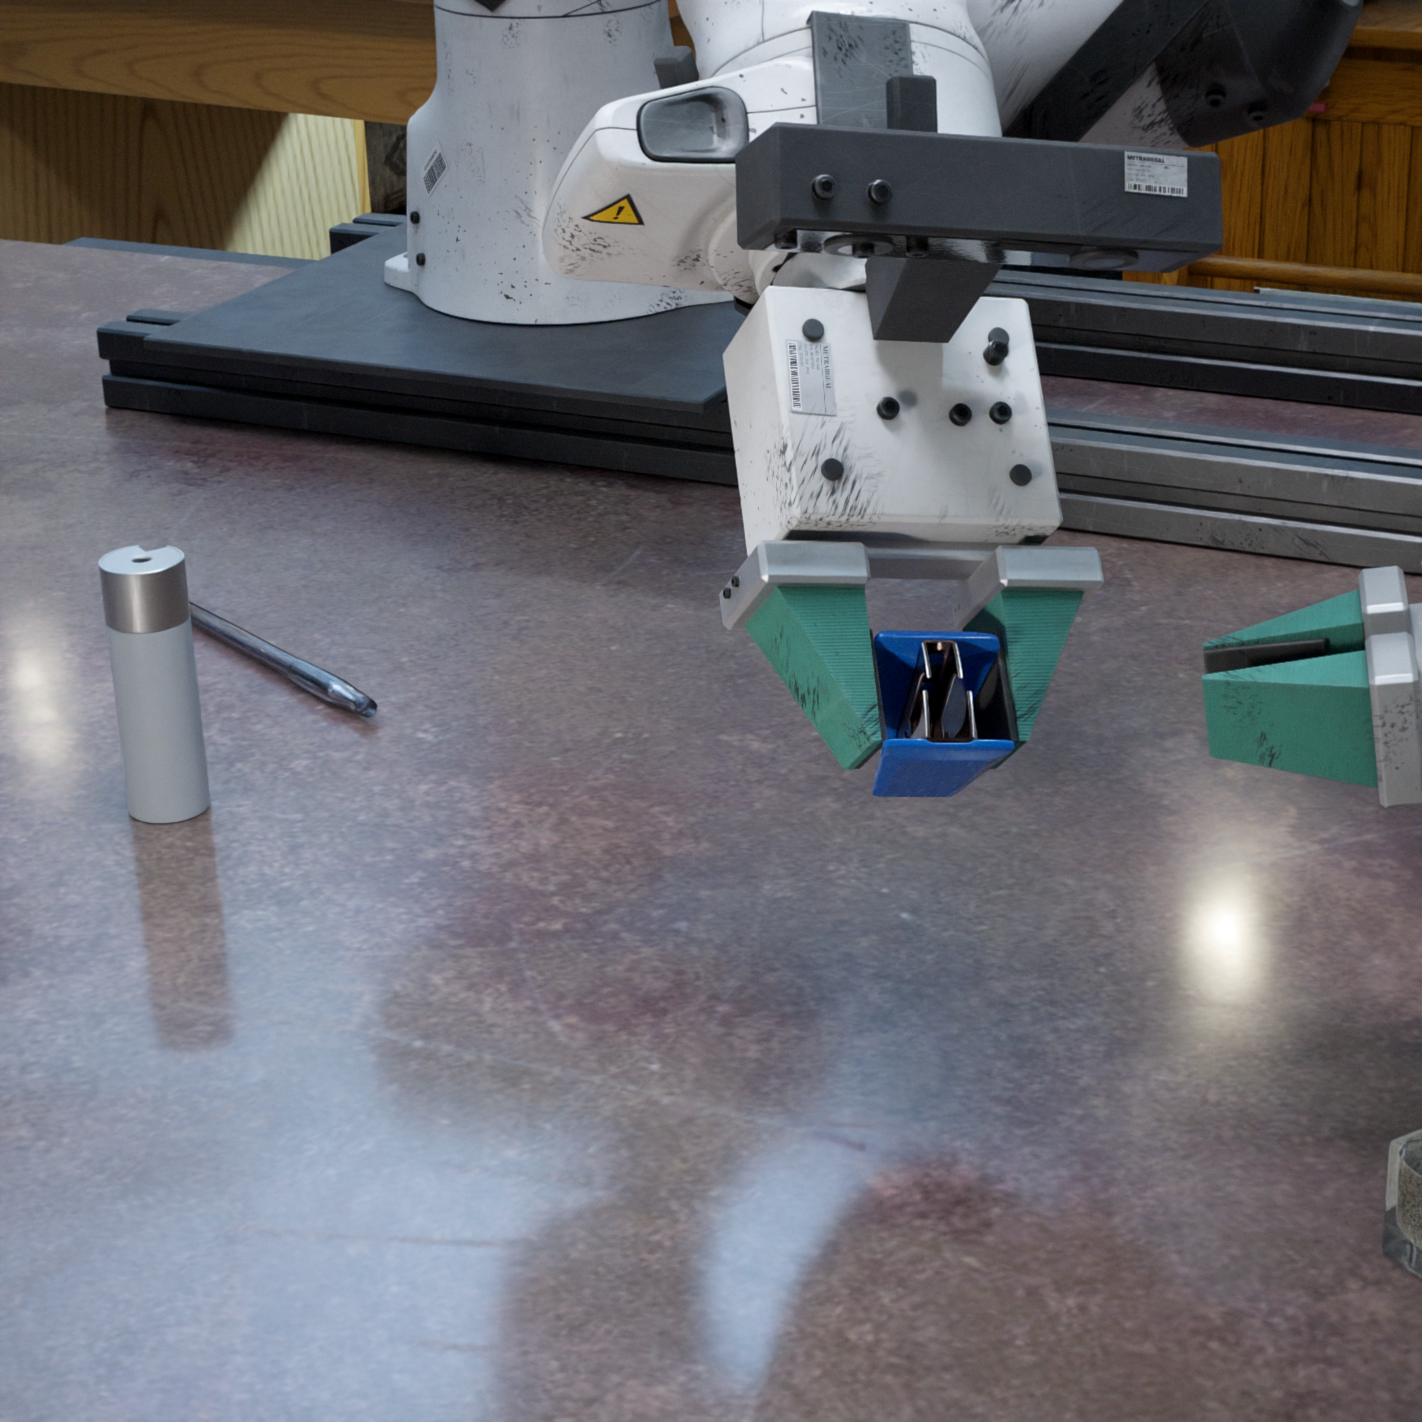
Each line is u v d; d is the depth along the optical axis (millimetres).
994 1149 781
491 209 1363
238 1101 816
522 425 1326
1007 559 784
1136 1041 832
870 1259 735
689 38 2289
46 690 1097
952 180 730
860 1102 805
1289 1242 736
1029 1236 743
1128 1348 697
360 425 1363
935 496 782
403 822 981
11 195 2735
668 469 1298
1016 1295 719
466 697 1078
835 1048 833
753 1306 718
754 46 810
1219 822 962
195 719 980
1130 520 1208
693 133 786
